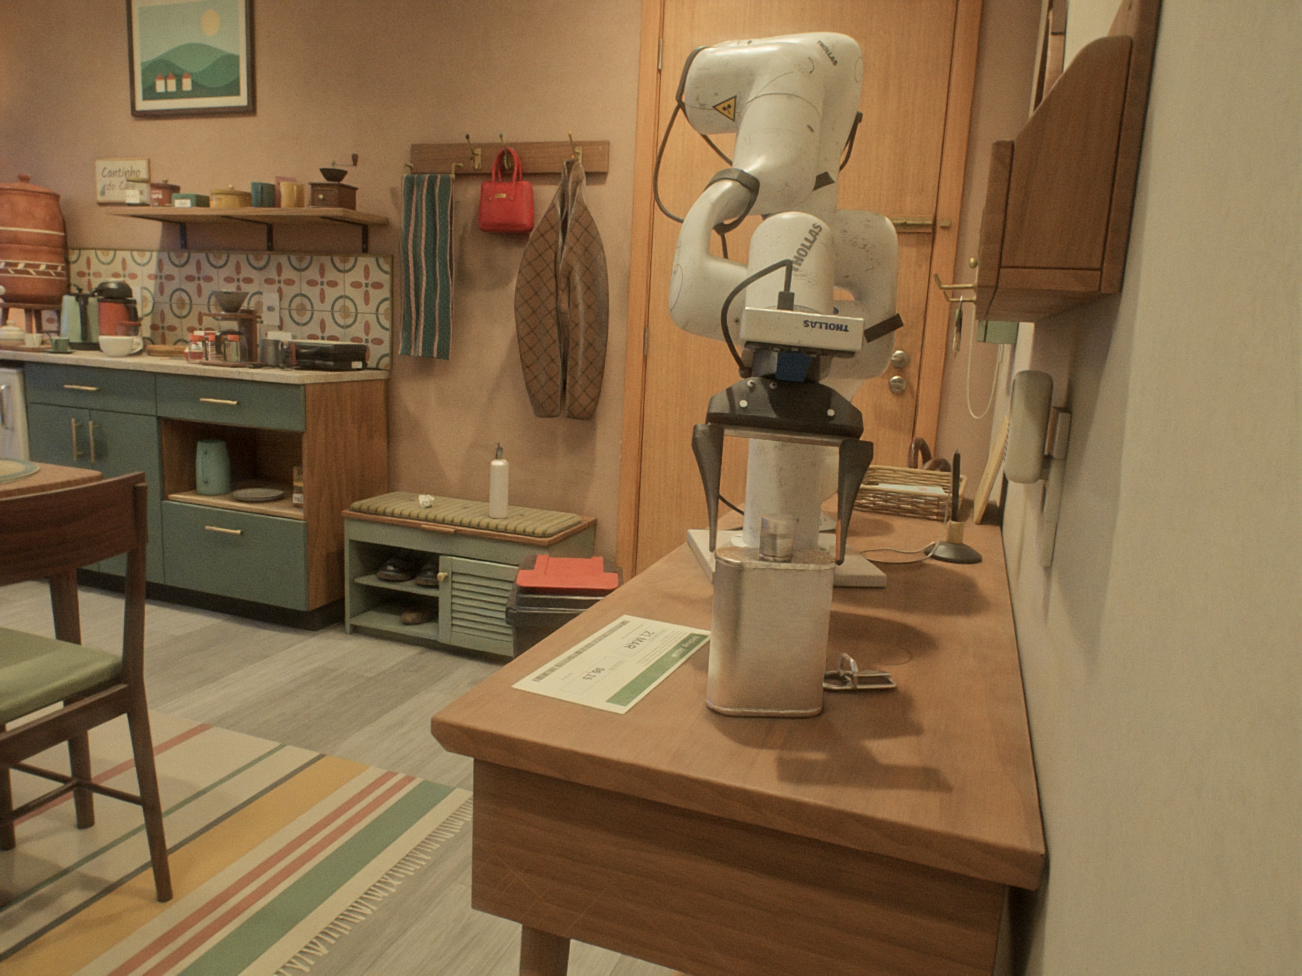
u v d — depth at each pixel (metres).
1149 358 0.400
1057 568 0.650
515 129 2.945
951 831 0.532
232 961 1.485
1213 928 0.229
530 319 2.877
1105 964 0.347
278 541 2.955
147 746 1.570
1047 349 0.958
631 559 3.021
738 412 0.704
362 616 3.048
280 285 3.350
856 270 1.050
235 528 3.011
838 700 0.714
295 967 1.485
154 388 3.040
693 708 0.685
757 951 0.614
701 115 0.924
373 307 3.224
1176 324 0.353
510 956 1.539
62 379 3.183
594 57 2.818
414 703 2.523
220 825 1.873
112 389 3.107
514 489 3.151
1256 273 0.257
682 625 0.875
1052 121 0.495
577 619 0.876
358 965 1.498
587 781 0.610
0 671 1.476
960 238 2.535
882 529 1.363
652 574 1.049
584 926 0.659
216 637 2.941
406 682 2.664
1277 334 0.233
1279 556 0.214
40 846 1.765
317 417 2.914
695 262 0.806
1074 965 0.409
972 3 2.422
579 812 0.646
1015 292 0.544
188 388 2.988
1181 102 0.391
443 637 2.877
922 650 0.839
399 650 2.914
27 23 3.595
